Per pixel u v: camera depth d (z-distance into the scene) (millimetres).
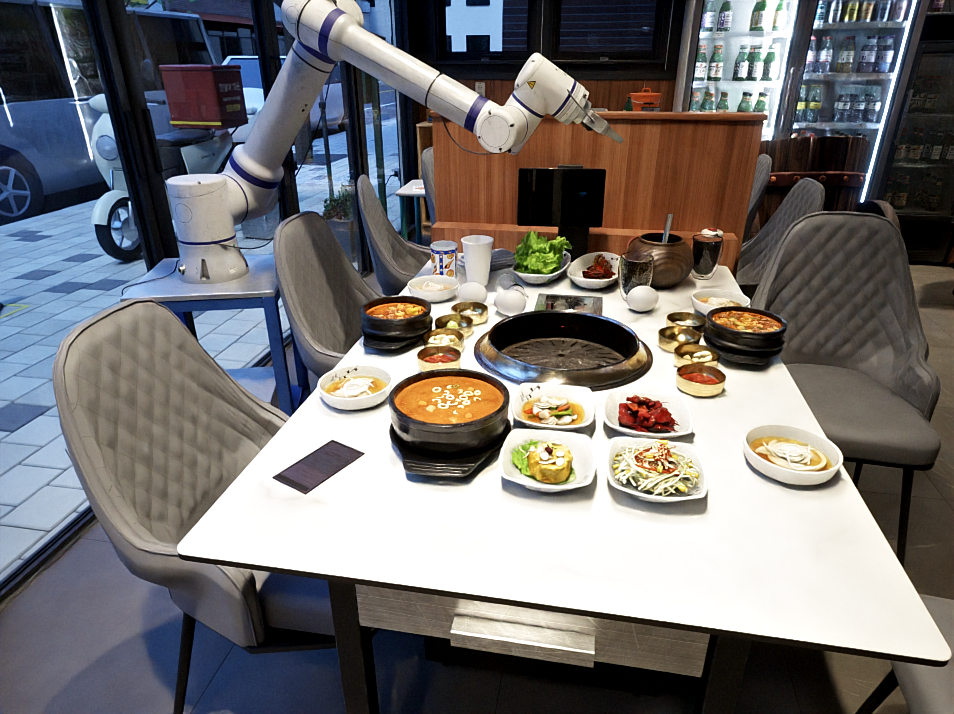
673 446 959
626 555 792
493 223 2056
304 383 2288
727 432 1052
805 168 3253
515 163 1962
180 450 1232
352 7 1683
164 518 1174
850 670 1478
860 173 3262
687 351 1300
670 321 1409
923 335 1772
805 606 719
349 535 827
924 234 4248
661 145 1865
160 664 1496
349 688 947
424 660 1502
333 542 815
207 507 1302
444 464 923
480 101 1507
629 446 945
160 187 2129
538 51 4711
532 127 1623
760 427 999
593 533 829
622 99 4746
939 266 4314
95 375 1057
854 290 1842
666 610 713
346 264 2018
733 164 1852
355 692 949
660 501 854
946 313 3526
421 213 5064
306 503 886
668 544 810
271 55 2768
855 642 675
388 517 859
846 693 1425
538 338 1491
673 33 4507
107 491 1027
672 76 4615
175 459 1222
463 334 1345
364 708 961
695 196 1909
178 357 1254
